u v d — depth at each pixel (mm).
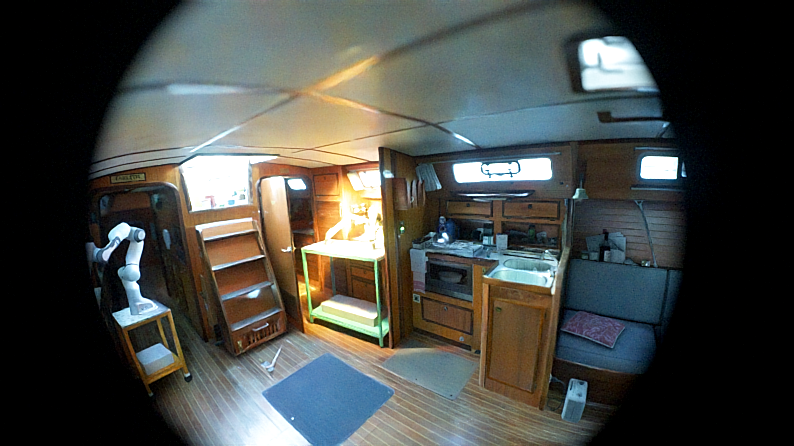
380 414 1762
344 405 1851
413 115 1313
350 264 3392
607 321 1770
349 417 1740
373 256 2447
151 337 2695
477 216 2842
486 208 2753
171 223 2774
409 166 2585
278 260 3010
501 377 1807
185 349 2523
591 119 1301
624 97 946
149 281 4595
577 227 2461
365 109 1132
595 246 2259
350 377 2153
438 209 3104
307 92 862
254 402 1870
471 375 2082
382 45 575
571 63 651
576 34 505
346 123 1408
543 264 2097
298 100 953
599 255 2221
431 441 1519
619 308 1905
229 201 2922
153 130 964
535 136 1737
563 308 2152
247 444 1487
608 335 1621
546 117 1337
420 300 2692
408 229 2632
